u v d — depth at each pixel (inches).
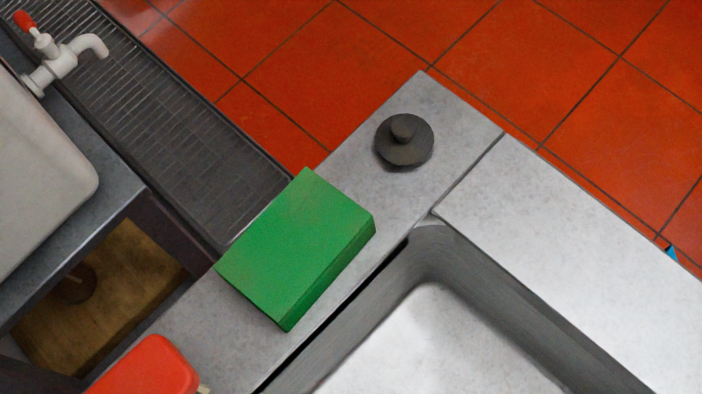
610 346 19.39
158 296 36.08
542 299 20.24
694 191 55.90
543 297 20.25
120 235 37.42
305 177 21.03
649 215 55.51
